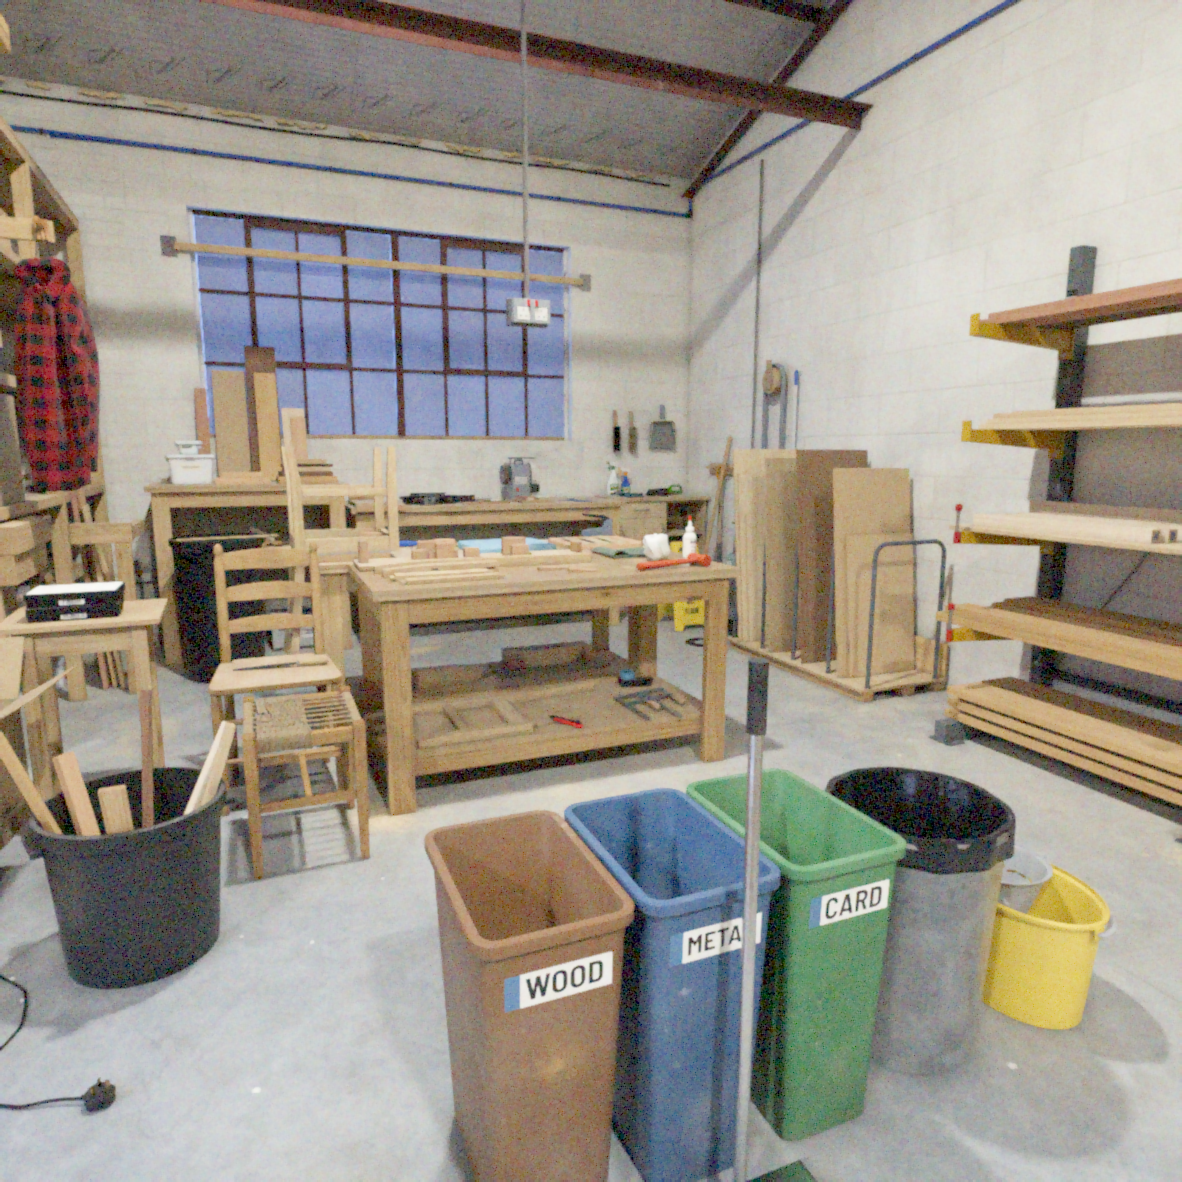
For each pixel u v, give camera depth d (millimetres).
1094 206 3397
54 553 3940
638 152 5937
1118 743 2877
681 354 6538
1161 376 3194
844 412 4898
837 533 4213
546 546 3618
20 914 2203
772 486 4768
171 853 1893
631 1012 1372
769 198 5443
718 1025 1346
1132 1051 1706
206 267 5228
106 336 4992
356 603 5722
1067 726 3055
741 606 5082
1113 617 3175
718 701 3255
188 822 1903
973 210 3952
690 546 3328
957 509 3351
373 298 5652
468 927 1182
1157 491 3236
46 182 4033
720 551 6236
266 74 4815
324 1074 1639
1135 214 3245
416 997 1871
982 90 3862
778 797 1771
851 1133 1500
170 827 1867
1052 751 3114
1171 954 2036
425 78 4990
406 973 1957
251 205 5187
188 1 4271
